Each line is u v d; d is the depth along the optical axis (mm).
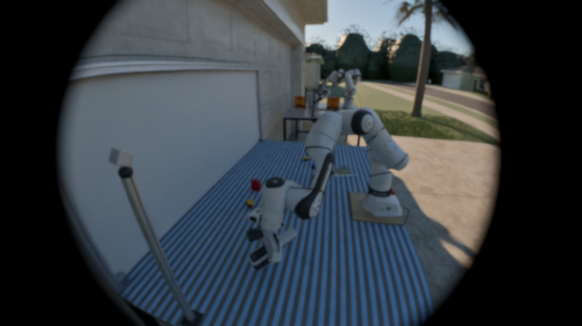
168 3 924
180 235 938
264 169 1594
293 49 4307
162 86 865
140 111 764
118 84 652
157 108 851
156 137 862
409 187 2611
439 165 3200
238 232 962
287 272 755
